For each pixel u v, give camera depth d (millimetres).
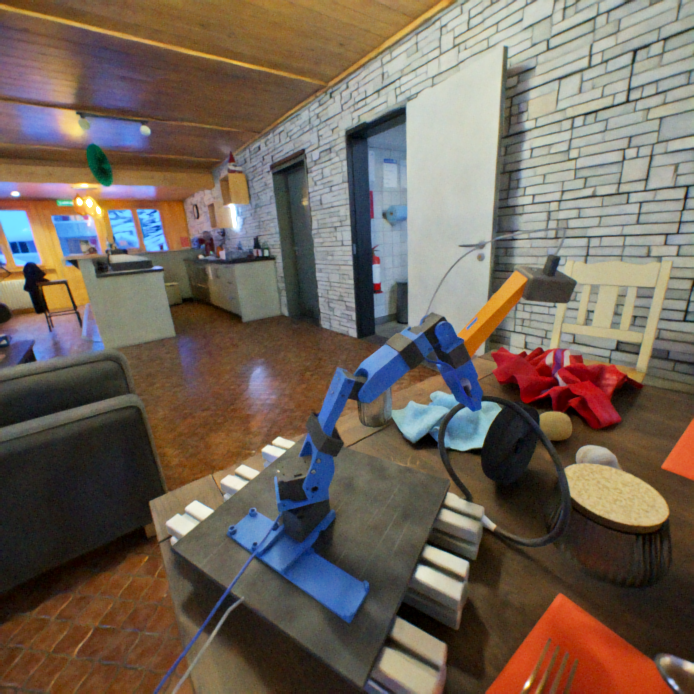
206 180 6307
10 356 2511
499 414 436
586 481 348
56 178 5085
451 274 2392
